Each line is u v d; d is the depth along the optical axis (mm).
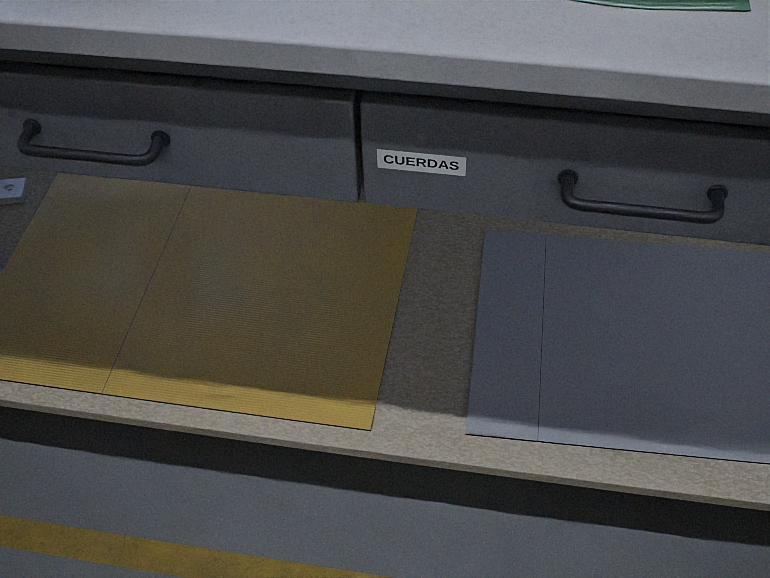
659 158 824
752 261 1568
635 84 746
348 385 1429
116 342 1491
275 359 1463
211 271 1582
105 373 1453
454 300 1534
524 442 1362
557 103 815
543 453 1350
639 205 823
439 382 1432
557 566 1430
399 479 1533
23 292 1563
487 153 852
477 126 832
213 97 858
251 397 1419
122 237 1638
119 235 1641
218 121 878
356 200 924
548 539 1459
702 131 801
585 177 854
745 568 1419
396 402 1411
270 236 1630
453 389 1424
